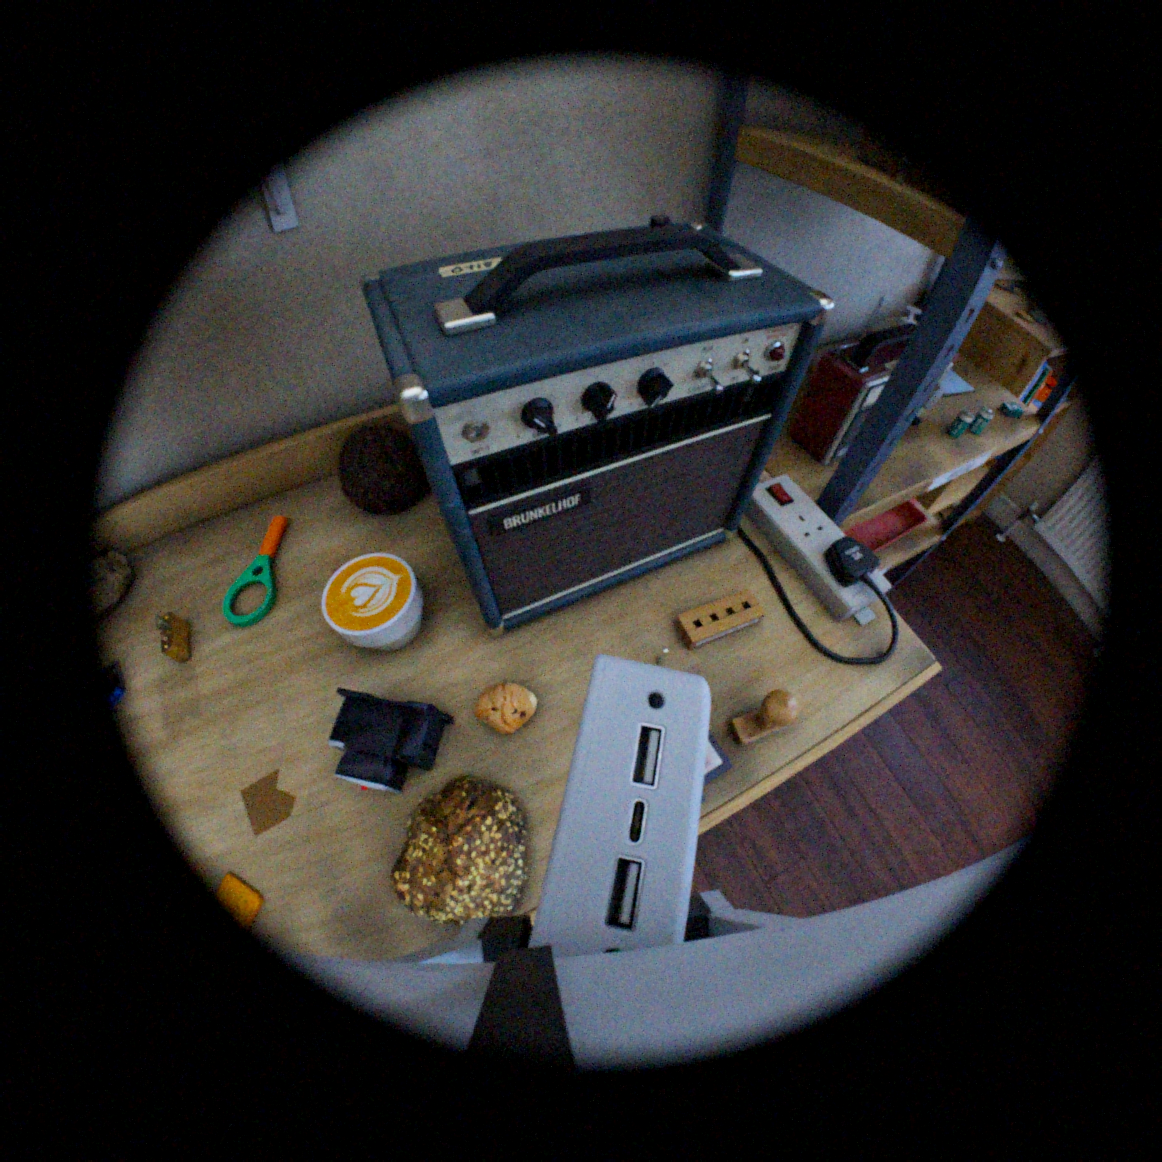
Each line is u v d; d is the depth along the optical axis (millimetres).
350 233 420
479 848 324
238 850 336
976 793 1176
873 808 1165
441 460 260
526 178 456
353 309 482
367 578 421
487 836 329
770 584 517
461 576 509
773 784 393
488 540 350
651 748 96
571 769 93
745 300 291
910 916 51
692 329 269
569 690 438
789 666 459
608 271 309
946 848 1092
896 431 454
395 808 370
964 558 1686
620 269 312
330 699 422
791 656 466
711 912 88
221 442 516
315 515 554
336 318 480
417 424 235
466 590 499
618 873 91
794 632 482
